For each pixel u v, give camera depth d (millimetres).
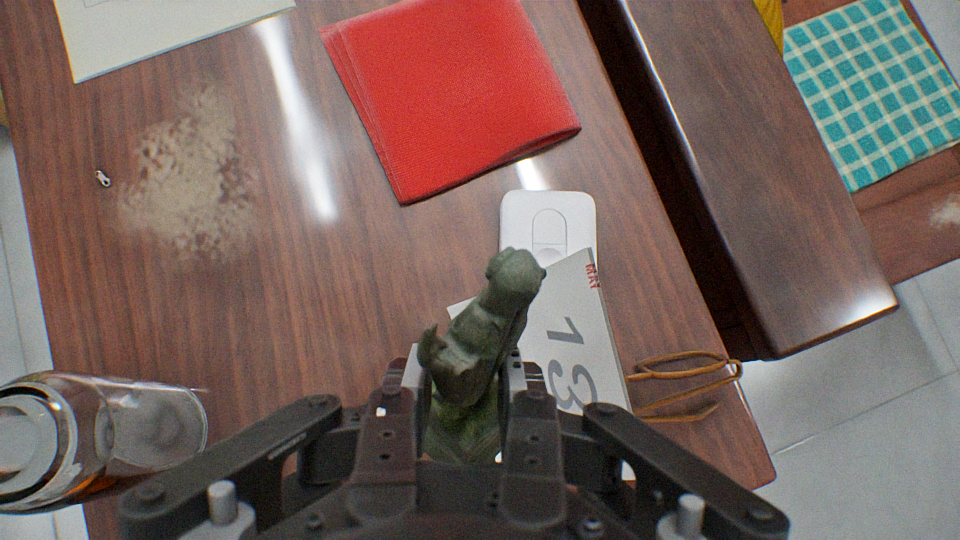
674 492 129
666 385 416
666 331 424
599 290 283
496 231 434
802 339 449
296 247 423
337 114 448
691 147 480
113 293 408
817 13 980
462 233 432
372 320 414
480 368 172
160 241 418
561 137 452
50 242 414
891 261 758
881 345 1260
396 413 153
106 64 445
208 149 435
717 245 474
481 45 447
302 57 456
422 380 175
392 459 123
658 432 149
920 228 771
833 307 456
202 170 431
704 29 506
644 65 499
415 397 171
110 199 423
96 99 440
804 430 1210
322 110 448
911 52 962
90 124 435
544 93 441
